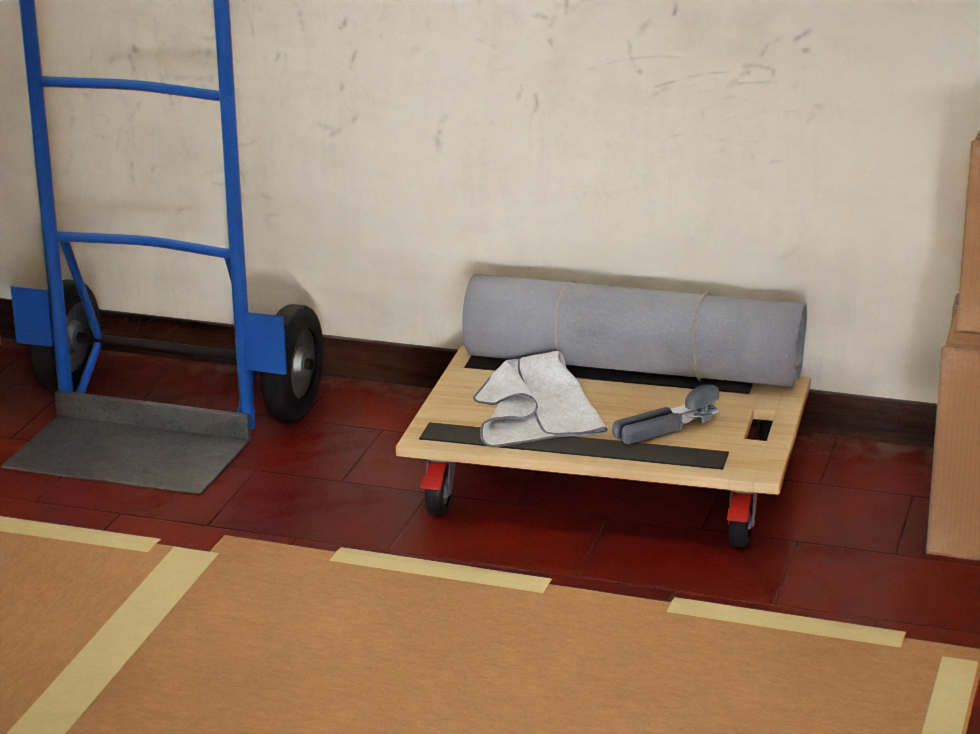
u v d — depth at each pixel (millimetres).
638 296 3676
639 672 3123
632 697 3065
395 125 3820
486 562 3418
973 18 3459
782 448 3478
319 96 3840
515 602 3302
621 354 3668
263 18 3812
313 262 3973
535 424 3562
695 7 3582
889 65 3527
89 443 3799
